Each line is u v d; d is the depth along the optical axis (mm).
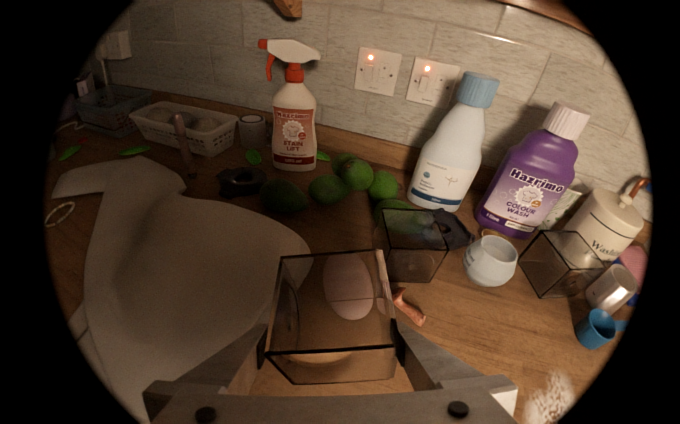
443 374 109
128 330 233
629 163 439
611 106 399
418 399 76
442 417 67
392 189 469
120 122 595
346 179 442
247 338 147
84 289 276
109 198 394
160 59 649
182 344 231
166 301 262
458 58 451
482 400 73
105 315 242
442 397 77
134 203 396
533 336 318
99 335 228
